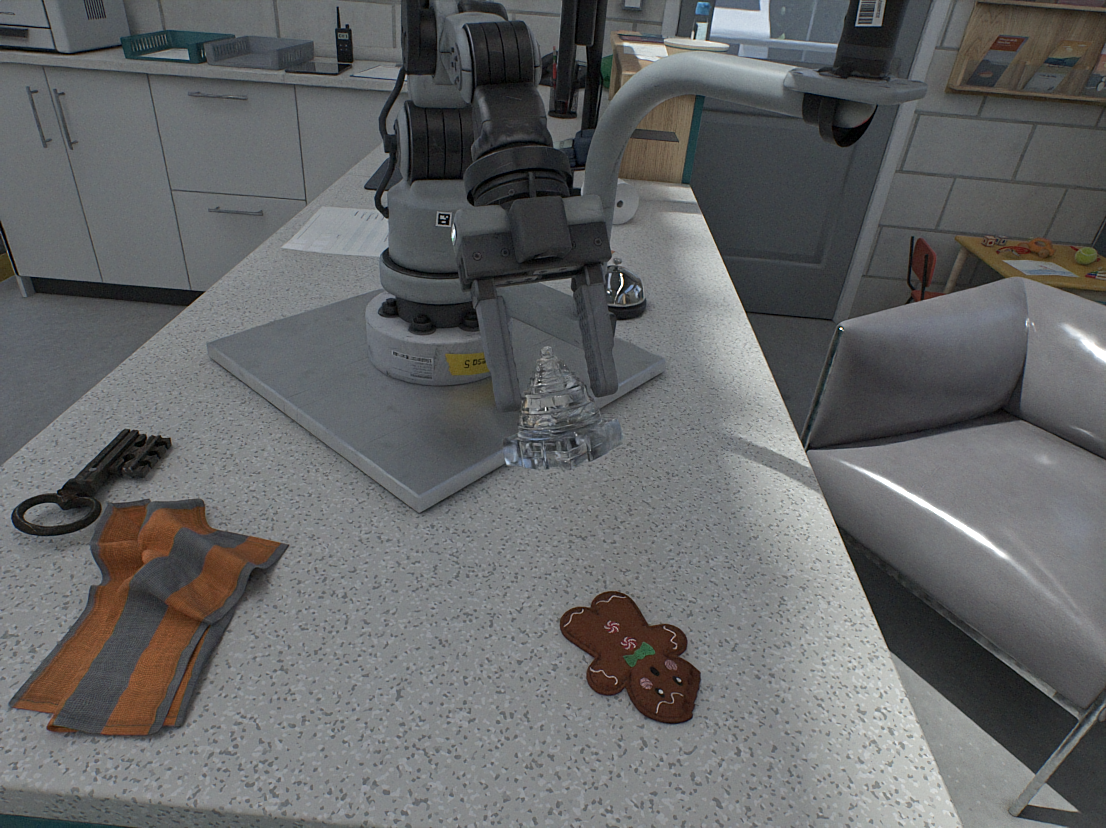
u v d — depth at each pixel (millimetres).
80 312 2767
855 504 1449
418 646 436
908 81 379
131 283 2784
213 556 451
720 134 2792
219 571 452
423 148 580
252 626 440
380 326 660
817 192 2885
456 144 586
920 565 1347
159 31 2566
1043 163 2759
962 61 2535
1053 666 1173
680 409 692
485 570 494
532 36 373
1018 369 1582
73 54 2387
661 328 844
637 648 439
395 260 641
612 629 450
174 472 560
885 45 357
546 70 2465
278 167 2502
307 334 734
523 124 364
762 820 358
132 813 354
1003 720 1475
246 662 417
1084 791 1353
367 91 2348
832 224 2956
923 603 1746
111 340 2594
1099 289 2465
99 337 2608
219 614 436
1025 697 1528
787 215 2943
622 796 364
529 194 358
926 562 1335
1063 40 2425
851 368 1413
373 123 2402
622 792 366
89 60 2322
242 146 2471
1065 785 1361
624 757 383
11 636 421
